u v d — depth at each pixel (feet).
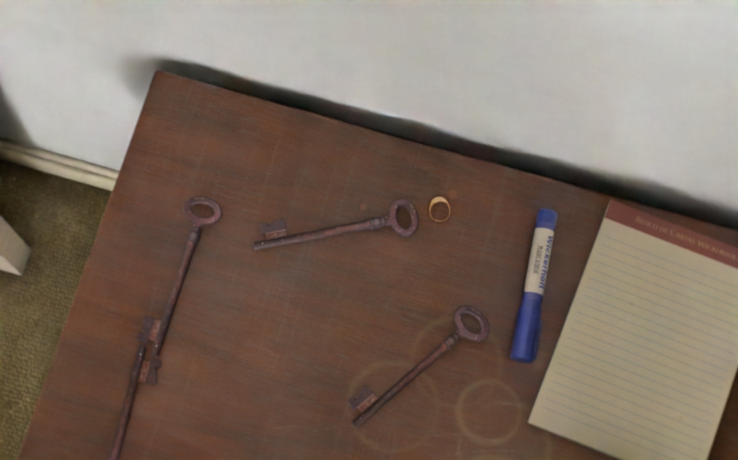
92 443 3.614
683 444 3.602
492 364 3.682
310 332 3.701
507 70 3.334
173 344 3.688
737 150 3.398
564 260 3.763
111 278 3.737
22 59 4.366
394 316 3.715
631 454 3.593
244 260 3.754
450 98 3.620
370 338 3.698
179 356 3.680
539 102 3.470
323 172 3.826
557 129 3.612
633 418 3.619
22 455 3.604
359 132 3.859
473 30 3.168
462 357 3.686
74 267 5.496
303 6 3.318
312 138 3.853
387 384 3.664
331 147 3.846
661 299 3.708
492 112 3.630
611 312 3.697
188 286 3.733
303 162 3.833
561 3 2.909
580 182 3.958
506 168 3.835
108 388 3.654
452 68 3.421
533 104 3.494
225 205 3.797
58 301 5.458
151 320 3.687
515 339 3.655
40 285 5.475
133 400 3.631
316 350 3.688
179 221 3.783
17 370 5.380
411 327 3.707
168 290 3.729
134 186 3.809
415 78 3.556
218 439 3.620
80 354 3.679
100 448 3.611
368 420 3.637
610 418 3.619
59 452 3.607
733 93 3.090
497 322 3.713
